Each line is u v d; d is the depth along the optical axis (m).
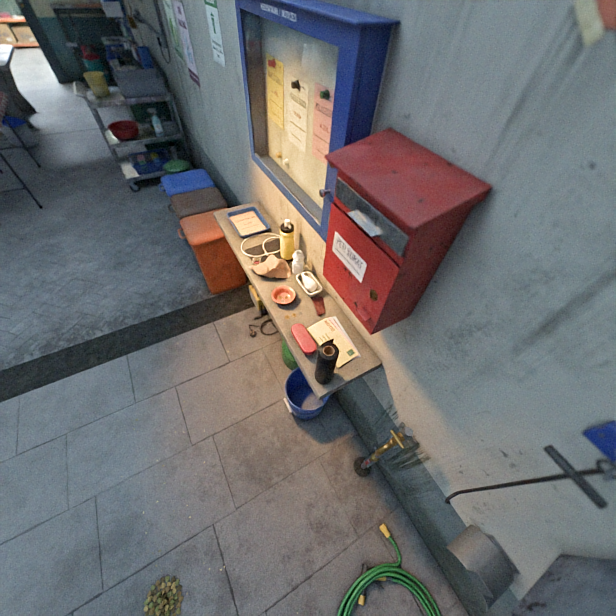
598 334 0.455
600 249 0.416
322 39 0.647
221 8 1.257
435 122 0.570
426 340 0.834
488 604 0.825
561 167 0.421
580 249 0.436
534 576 0.788
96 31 5.141
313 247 1.303
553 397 0.558
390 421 1.243
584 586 0.553
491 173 0.511
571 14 0.359
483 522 0.907
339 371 1.081
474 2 0.443
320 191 0.840
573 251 0.445
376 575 1.278
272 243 1.526
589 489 0.503
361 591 1.248
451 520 1.082
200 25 1.572
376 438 1.460
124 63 3.323
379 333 1.057
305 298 1.301
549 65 0.394
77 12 4.597
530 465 0.665
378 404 1.290
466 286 0.644
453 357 0.761
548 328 0.520
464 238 0.605
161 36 2.432
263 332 2.106
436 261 0.662
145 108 3.104
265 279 1.363
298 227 1.373
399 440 0.919
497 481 0.783
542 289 0.505
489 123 0.485
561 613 0.530
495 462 0.763
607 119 0.364
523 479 0.699
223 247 1.985
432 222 0.525
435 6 0.494
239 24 0.977
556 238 0.459
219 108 1.811
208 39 1.540
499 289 0.576
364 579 1.262
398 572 1.299
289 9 0.712
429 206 0.507
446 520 1.117
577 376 0.505
